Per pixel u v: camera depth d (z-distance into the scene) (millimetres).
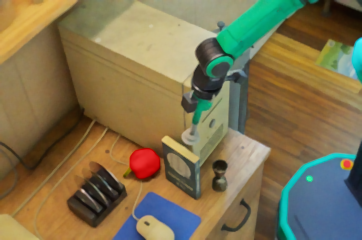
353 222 2001
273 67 2838
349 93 2715
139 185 1543
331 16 3068
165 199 1508
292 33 2990
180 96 1314
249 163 1577
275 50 2913
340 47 2907
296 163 2471
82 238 1447
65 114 1726
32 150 1629
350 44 2926
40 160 1598
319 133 2569
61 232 1460
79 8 1450
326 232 1981
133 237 1441
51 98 1630
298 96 2712
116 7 1446
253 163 1576
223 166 1487
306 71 2814
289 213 2035
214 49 1120
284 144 2538
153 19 1412
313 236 1973
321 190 2090
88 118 1698
